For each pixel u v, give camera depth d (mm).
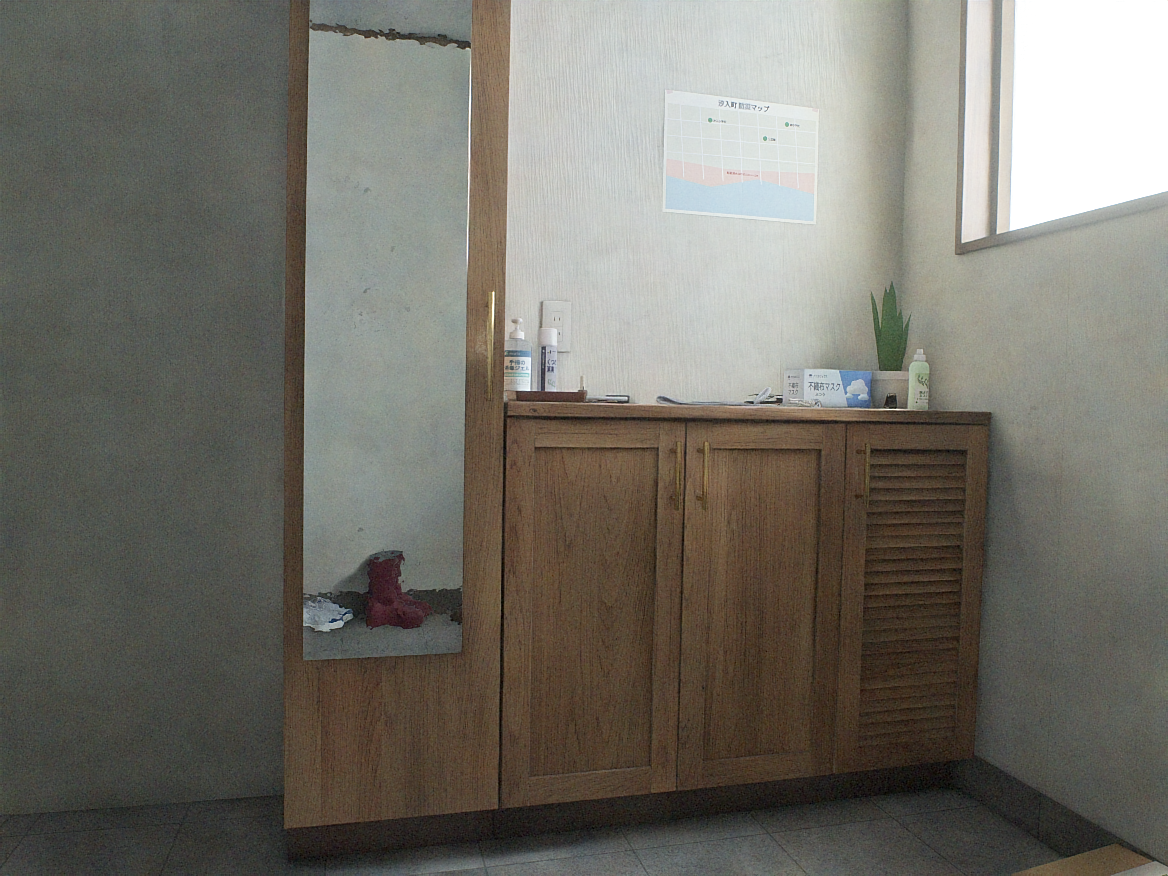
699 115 2102
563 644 1689
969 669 1928
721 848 1727
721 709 1782
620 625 1717
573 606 1691
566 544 1681
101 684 1814
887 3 2224
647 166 2076
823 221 2203
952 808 1913
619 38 2044
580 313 2049
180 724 1859
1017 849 1731
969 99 2012
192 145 1814
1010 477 1878
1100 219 1632
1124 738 1579
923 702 1905
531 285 2016
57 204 1753
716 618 1770
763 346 2175
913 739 1901
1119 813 1585
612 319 2070
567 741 1700
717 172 2120
